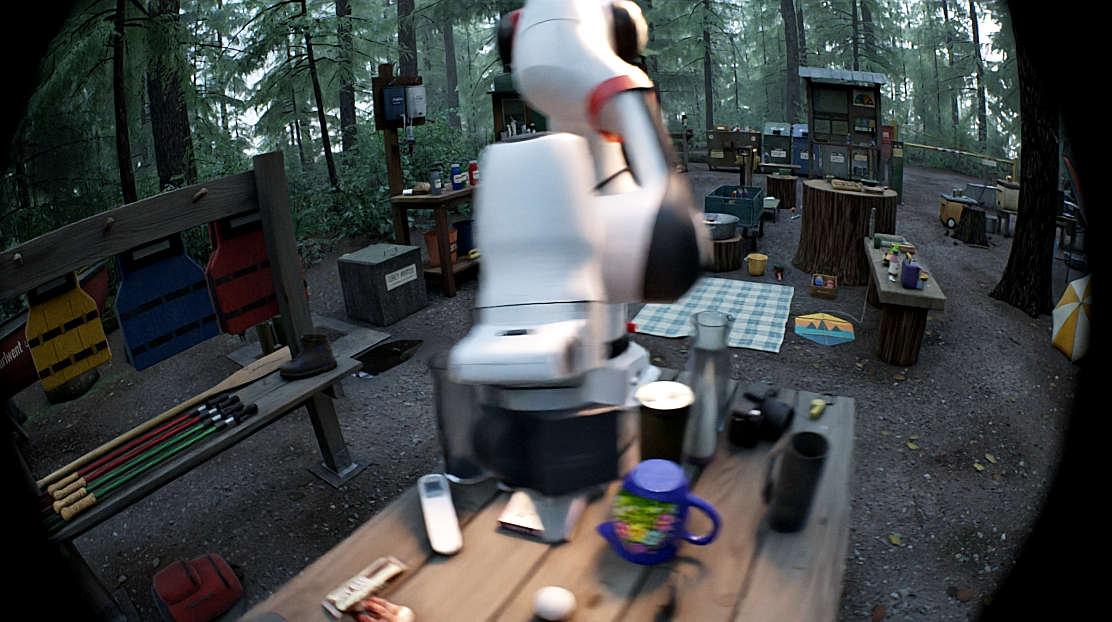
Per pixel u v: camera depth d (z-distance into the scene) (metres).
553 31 0.491
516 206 0.333
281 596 0.498
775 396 0.799
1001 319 2.549
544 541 0.617
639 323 3.206
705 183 9.159
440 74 31.208
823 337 2.744
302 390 1.488
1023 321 2.441
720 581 0.510
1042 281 2.434
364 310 3.534
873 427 1.848
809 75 7.077
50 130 3.682
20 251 0.790
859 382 2.220
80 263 0.997
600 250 0.402
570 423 0.313
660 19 19.324
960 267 3.715
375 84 3.578
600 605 0.503
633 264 0.398
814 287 3.363
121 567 1.160
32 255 0.832
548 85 0.493
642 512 0.530
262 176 1.512
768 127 10.271
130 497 0.908
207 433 1.185
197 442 1.175
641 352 0.973
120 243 1.123
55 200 4.084
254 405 1.335
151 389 2.593
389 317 3.479
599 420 0.323
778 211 6.339
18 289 0.791
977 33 15.763
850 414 0.789
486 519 0.664
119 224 1.112
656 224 0.391
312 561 1.428
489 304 0.343
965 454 1.477
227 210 1.471
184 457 1.098
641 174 0.441
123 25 3.503
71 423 2.068
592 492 0.317
